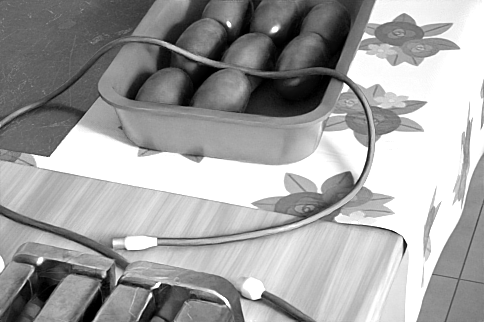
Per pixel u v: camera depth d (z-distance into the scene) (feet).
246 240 3.423
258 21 4.183
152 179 3.667
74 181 3.674
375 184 3.599
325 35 4.108
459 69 4.129
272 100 3.979
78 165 3.736
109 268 2.474
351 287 3.248
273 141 3.619
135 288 2.446
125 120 3.730
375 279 3.271
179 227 3.478
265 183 3.636
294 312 3.136
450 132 3.875
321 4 4.216
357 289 3.240
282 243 3.408
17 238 3.453
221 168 3.705
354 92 3.688
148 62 4.020
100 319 2.372
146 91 3.789
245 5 4.296
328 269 3.311
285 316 3.161
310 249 3.383
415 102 3.958
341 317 3.152
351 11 4.359
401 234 3.421
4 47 4.348
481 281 7.080
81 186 3.652
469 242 7.379
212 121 3.625
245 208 3.544
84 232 3.469
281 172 3.679
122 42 3.940
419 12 4.485
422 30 4.368
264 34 4.097
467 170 4.262
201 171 3.694
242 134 3.631
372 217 3.465
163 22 4.144
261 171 3.686
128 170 3.708
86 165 3.735
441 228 4.055
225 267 3.329
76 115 3.963
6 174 3.712
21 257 2.532
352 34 3.962
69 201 3.592
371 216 3.470
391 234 3.427
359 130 3.853
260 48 4.001
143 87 3.814
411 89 4.030
